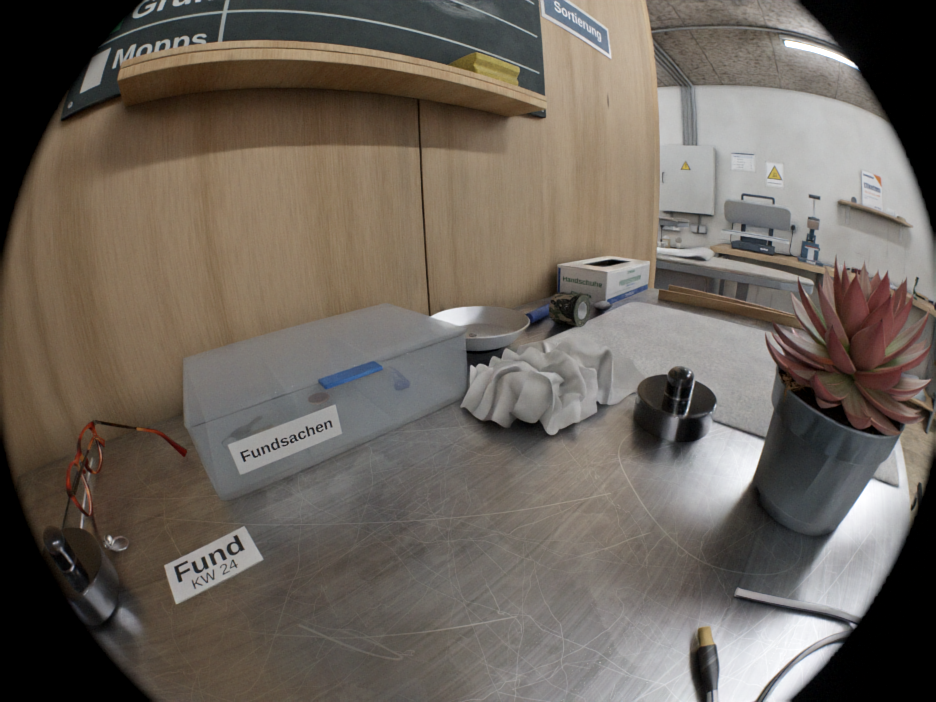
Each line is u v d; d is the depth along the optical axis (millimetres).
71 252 212
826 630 81
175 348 328
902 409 99
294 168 372
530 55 549
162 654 95
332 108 377
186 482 237
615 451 278
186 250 313
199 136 283
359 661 128
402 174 473
